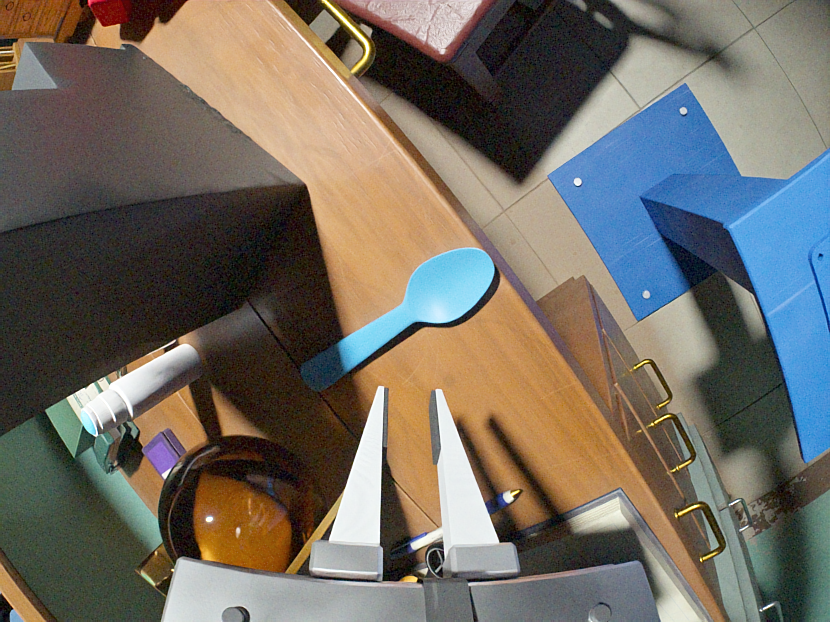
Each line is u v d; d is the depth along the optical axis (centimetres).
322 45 21.9
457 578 9.8
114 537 42.2
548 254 93.9
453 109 89.6
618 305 92.2
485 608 8.7
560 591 9.1
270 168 21.8
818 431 21.1
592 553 23.8
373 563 10.5
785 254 19.3
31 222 8.3
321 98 21.4
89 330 13.8
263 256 25.2
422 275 22.4
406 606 8.6
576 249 91.5
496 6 44.7
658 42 69.7
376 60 90.8
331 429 29.0
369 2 44.8
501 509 26.7
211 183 16.6
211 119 22.0
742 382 86.6
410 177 21.5
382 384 26.2
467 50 47.8
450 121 90.7
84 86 15.0
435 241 22.2
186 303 20.4
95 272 12.3
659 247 83.8
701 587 24.0
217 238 19.0
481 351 23.4
